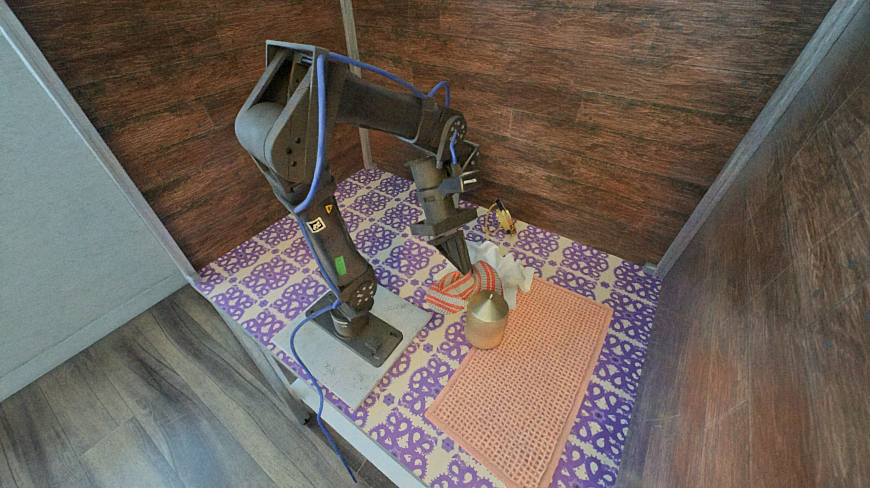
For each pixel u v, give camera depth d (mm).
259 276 725
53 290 1398
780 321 260
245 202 773
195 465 1202
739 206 457
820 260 247
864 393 169
